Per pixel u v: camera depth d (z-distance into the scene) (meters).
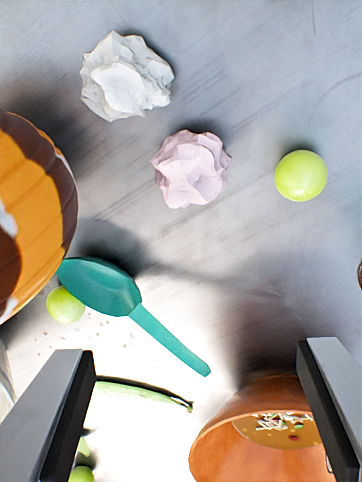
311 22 0.232
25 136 0.232
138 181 0.298
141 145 0.283
